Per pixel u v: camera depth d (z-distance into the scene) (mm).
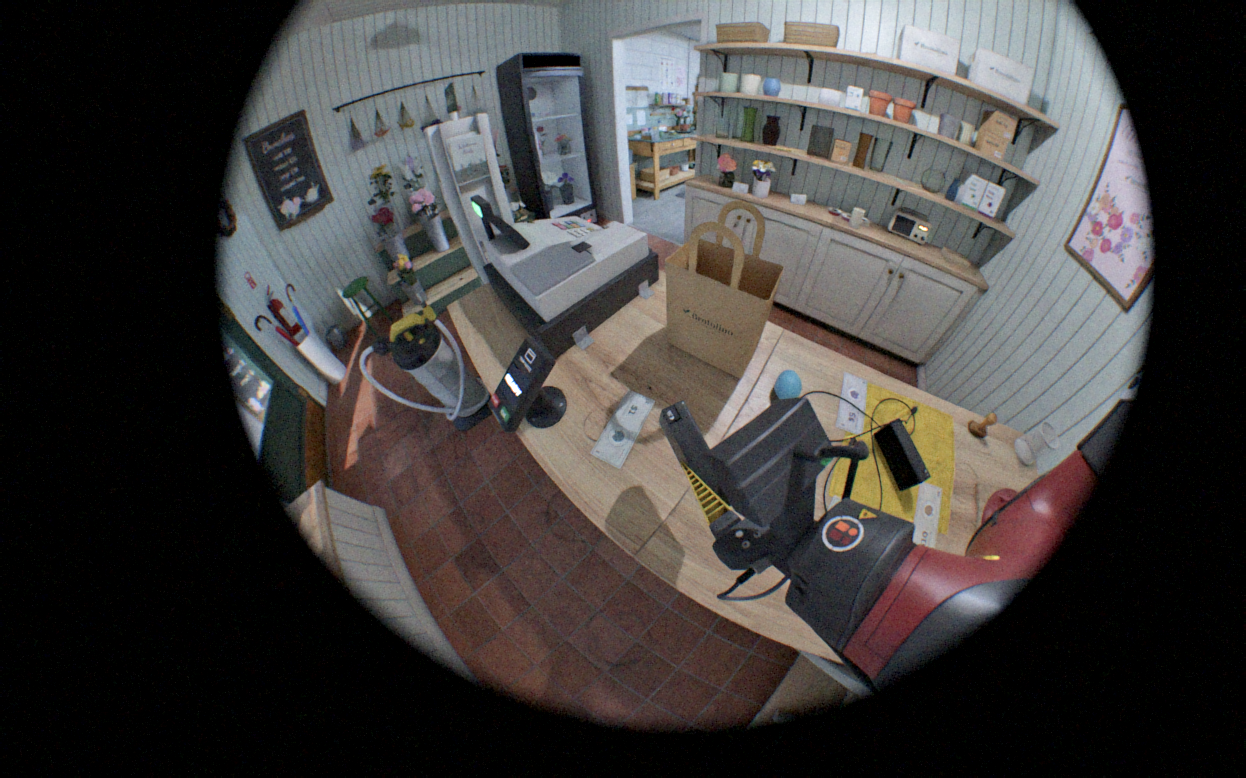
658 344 625
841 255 1484
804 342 634
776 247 1747
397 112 1302
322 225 998
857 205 1524
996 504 187
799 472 111
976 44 614
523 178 2432
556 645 315
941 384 1085
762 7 1207
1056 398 295
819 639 124
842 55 1000
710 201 1895
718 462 112
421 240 1761
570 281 548
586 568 638
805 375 552
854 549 71
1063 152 401
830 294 1649
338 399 842
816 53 1093
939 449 348
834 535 85
